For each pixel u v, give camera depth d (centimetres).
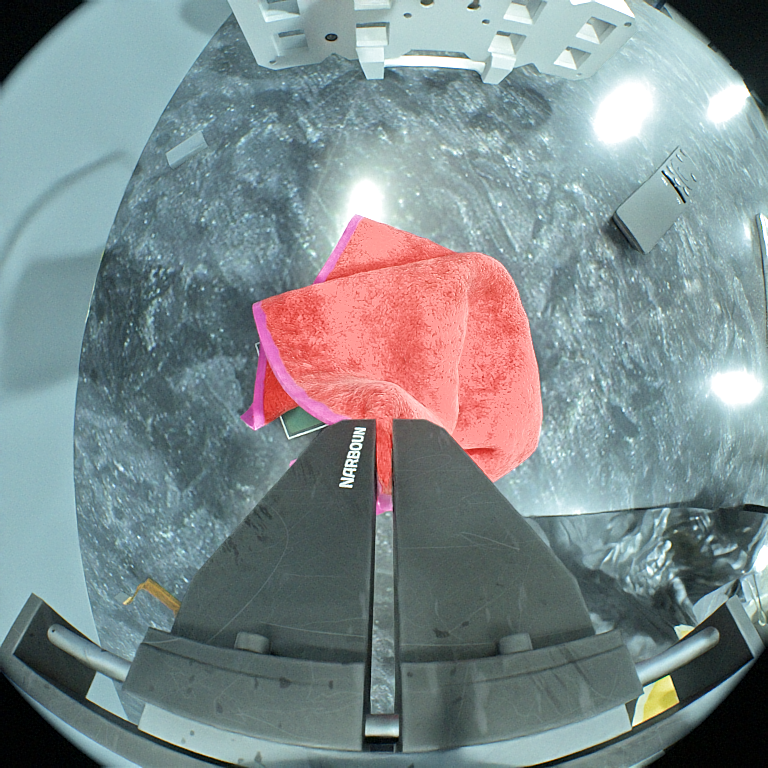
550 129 18.0
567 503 18.1
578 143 18.0
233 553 5.7
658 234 16.2
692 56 17.9
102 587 18.2
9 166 8.0
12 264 10.7
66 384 17.0
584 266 18.1
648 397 18.1
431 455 8.5
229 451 18.2
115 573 18.2
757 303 18.0
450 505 6.9
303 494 7.3
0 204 8.5
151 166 18.1
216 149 18.1
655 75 17.9
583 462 18.1
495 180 18.1
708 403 18.1
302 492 7.4
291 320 15.7
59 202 12.6
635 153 18.0
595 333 18.1
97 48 9.0
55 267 14.1
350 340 16.1
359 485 7.6
